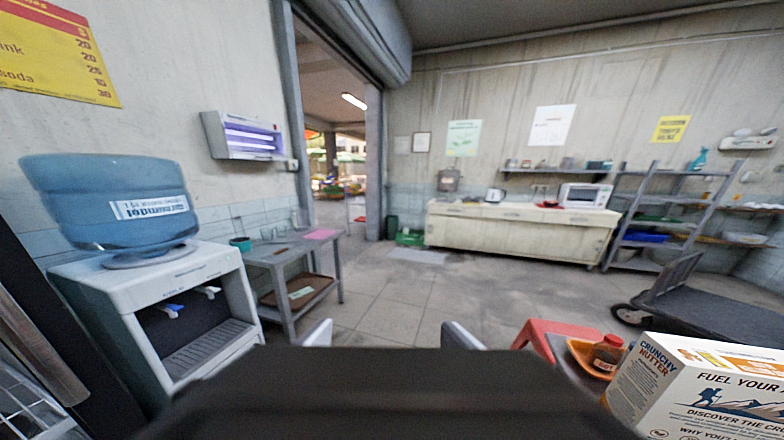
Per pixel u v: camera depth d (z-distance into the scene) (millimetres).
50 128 595
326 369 57
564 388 53
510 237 2428
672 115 1993
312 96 4793
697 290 1525
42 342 268
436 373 57
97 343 700
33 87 562
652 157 2136
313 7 1217
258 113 1152
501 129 2457
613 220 2033
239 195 1123
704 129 1960
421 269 2281
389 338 1344
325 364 60
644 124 2072
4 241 266
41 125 582
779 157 1877
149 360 592
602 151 2242
